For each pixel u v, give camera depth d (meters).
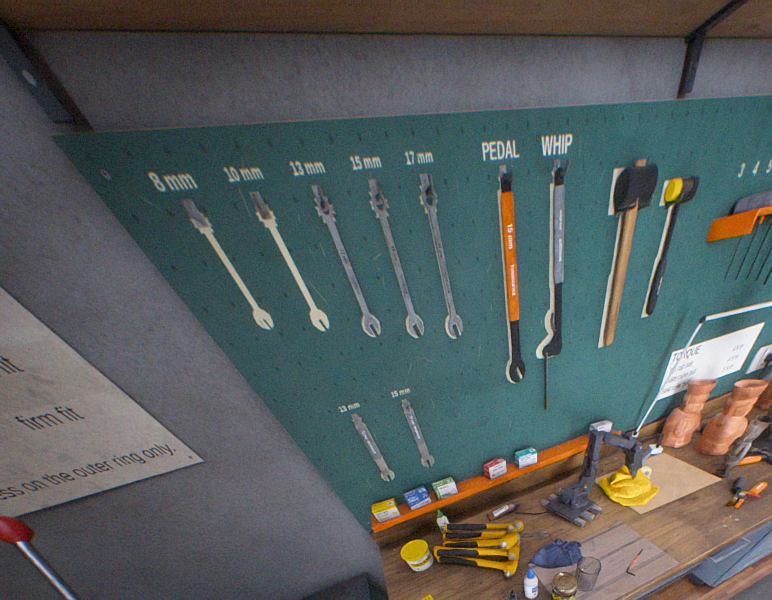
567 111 0.477
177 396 0.516
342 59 0.371
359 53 0.373
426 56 0.396
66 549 0.599
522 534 0.905
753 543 1.234
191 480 0.614
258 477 0.669
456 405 0.746
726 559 1.388
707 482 0.946
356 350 0.571
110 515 0.592
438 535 0.967
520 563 0.815
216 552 0.748
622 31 0.449
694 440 1.166
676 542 0.782
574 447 0.987
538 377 0.798
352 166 0.419
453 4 0.351
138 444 0.534
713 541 0.765
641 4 0.407
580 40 0.445
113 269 0.400
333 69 0.373
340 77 0.378
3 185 0.332
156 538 0.661
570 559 0.757
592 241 0.626
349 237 0.465
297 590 0.966
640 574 0.720
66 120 0.311
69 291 0.397
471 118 0.438
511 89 0.448
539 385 0.817
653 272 0.738
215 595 0.836
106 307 0.419
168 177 0.363
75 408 0.469
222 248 0.417
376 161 0.426
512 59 0.429
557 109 0.471
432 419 0.743
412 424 0.718
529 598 0.722
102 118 0.331
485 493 1.018
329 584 1.015
